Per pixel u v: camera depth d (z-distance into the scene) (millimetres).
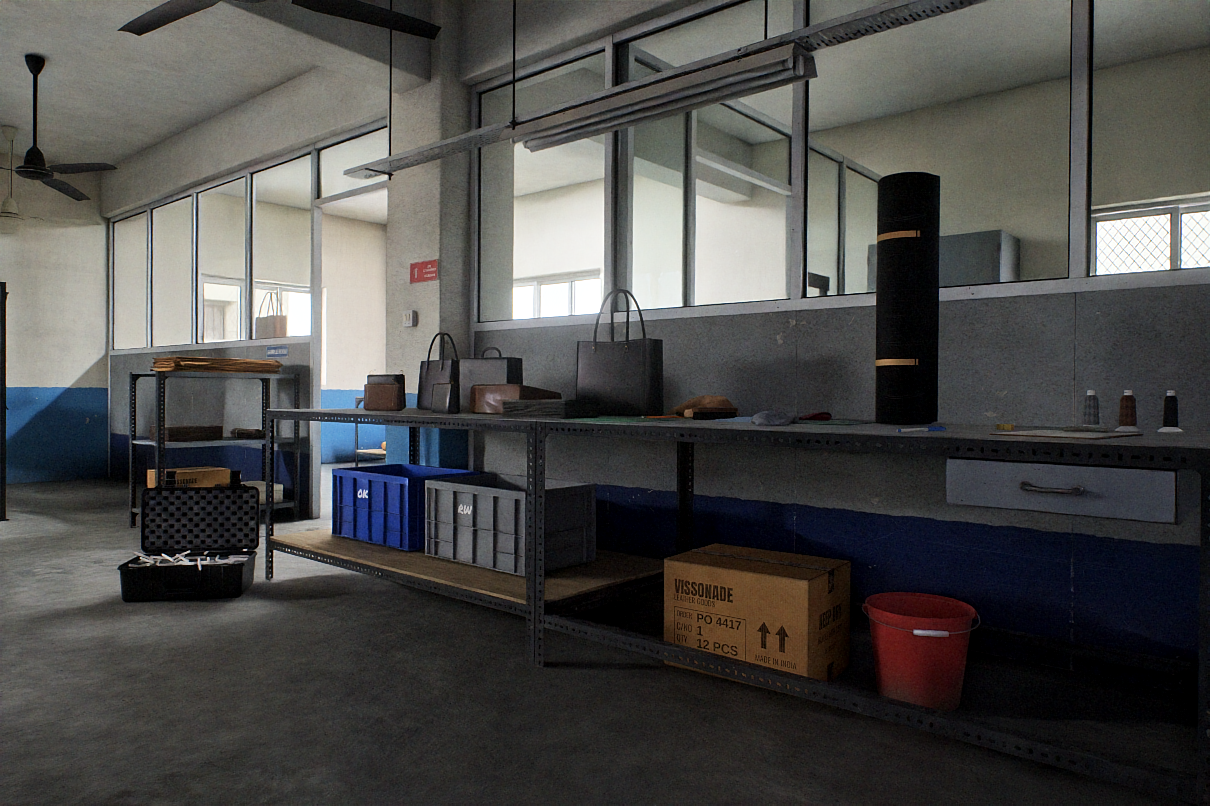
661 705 2326
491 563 3158
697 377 3573
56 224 7826
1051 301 2668
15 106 6256
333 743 2060
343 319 10175
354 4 2977
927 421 2427
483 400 3270
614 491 3881
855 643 2918
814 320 3213
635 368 3141
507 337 4366
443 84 4413
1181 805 1780
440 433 4425
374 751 2016
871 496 3063
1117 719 2250
